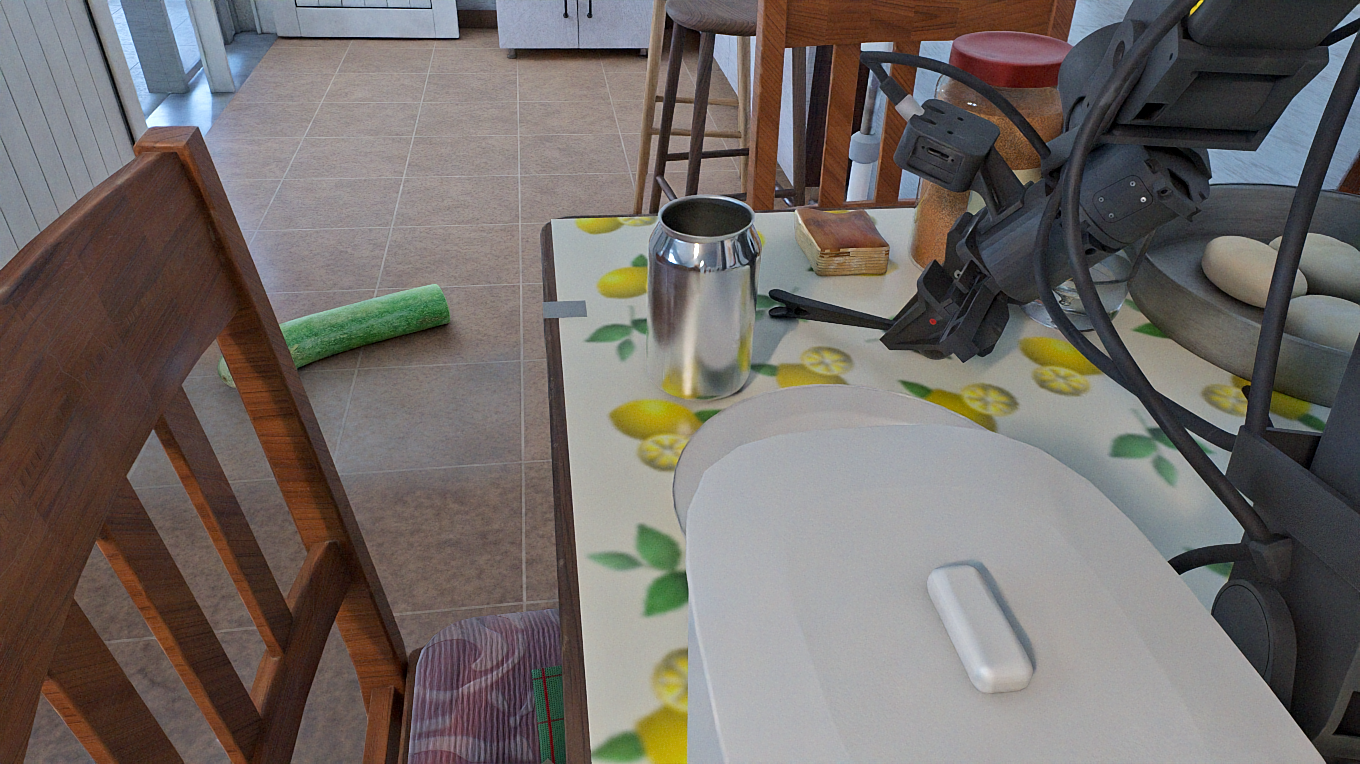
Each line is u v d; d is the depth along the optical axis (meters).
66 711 0.363
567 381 0.582
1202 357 0.625
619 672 0.403
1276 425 0.569
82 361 0.401
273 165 2.731
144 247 0.459
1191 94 0.413
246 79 3.355
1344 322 0.613
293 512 0.641
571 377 0.585
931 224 0.692
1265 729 0.184
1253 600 0.276
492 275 2.235
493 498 1.587
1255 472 0.285
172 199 0.485
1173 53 0.391
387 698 0.750
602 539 0.468
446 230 2.425
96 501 0.395
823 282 0.700
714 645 0.196
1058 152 0.498
